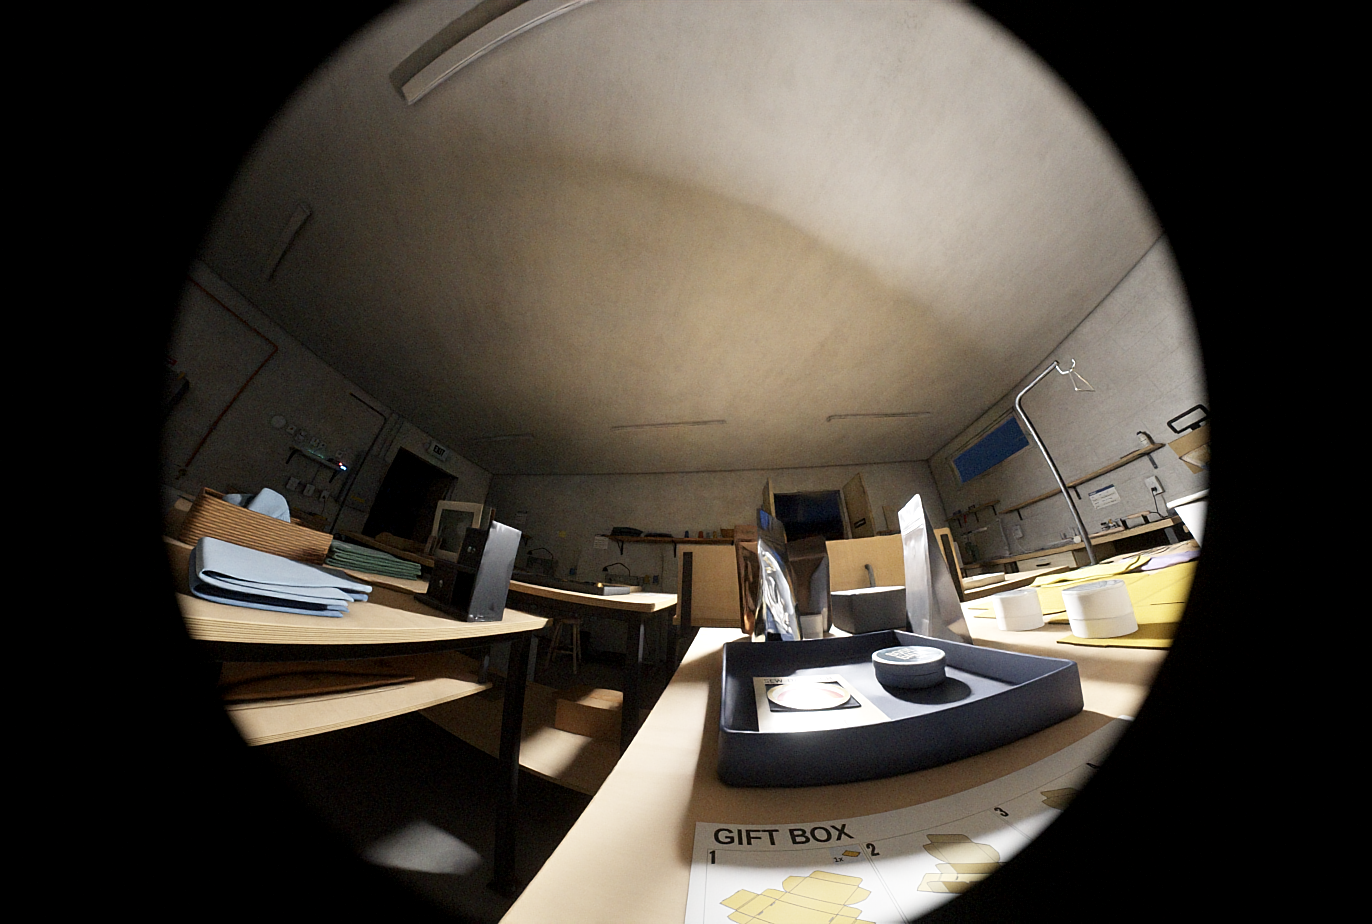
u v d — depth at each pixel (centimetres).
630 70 52.1
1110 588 9.0
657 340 171.4
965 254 91.7
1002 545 177.7
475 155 70.0
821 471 331.6
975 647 13.2
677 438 285.7
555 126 66.6
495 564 51.3
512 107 57.5
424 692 33.6
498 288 131.6
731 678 22.1
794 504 493.3
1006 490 178.9
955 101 41.5
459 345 168.6
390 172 64.5
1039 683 6.1
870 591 37.8
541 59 45.2
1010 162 49.8
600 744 66.2
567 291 137.8
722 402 227.9
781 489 329.8
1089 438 99.1
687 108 63.9
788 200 91.9
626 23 38.8
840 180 80.2
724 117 66.0
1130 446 69.8
